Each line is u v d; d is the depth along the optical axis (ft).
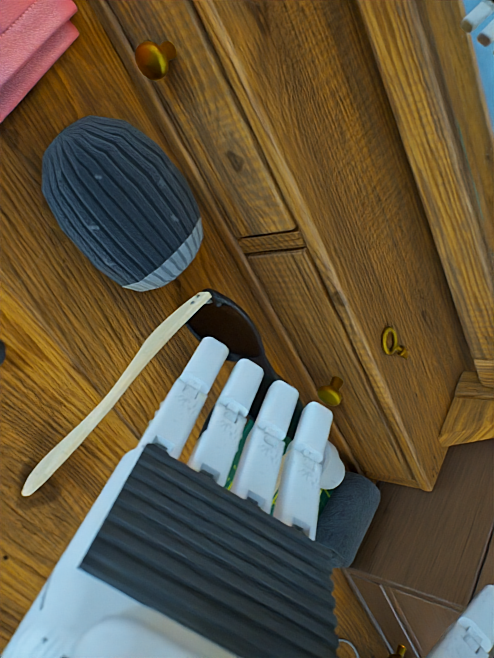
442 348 1.615
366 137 1.272
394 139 1.377
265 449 0.743
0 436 0.902
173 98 1.067
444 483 1.734
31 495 0.943
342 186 1.196
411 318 1.458
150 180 0.896
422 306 1.509
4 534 0.908
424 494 1.733
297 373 1.505
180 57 0.993
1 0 0.854
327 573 0.571
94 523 0.477
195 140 1.112
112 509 0.469
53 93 0.967
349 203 1.218
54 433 0.974
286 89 1.044
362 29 1.255
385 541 1.657
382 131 1.330
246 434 1.343
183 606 0.426
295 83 1.065
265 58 0.997
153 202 0.910
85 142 0.852
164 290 1.160
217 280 1.278
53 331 0.971
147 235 0.925
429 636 1.642
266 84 1.000
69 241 0.993
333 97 1.166
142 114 1.113
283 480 0.752
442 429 1.607
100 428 1.045
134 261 0.940
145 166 0.887
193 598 0.435
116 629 0.225
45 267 0.959
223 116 1.034
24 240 0.930
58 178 0.853
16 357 0.921
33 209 0.941
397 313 1.397
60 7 0.931
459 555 1.526
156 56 0.940
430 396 1.554
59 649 0.357
